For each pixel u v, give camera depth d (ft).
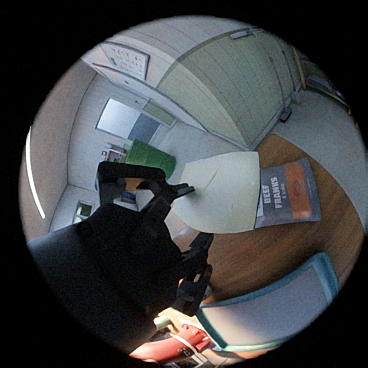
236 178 0.331
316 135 1.362
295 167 0.420
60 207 3.880
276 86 1.368
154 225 0.188
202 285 0.222
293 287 0.269
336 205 0.221
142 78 1.659
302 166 0.394
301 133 1.792
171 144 7.576
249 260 0.603
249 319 0.325
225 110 1.733
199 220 0.361
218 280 0.705
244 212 0.273
